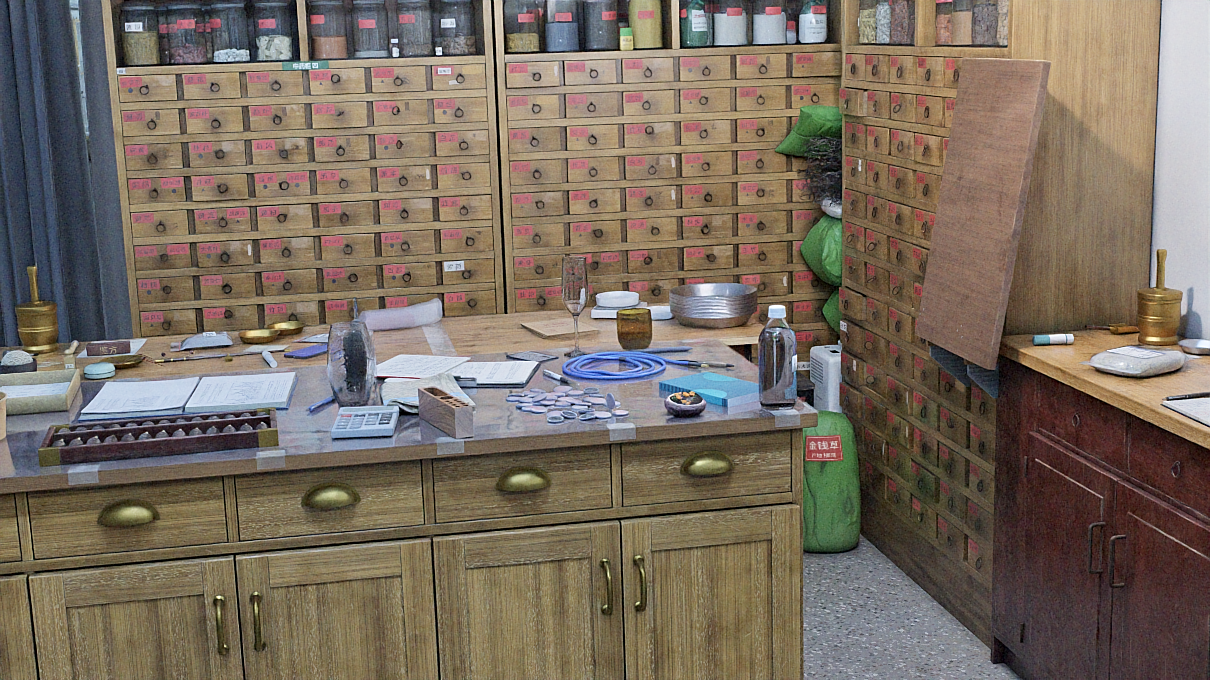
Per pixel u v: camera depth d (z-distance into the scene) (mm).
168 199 4918
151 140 4872
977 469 4118
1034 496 3674
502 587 2777
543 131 5113
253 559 2673
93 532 2632
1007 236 3635
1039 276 3879
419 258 5112
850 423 4891
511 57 5044
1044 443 3613
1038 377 3663
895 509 4737
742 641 2892
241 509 2675
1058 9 3752
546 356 3353
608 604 2774
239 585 2677
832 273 5121
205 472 2621
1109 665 3382
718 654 2887
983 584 4130
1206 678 2997
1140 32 3806
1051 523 3597
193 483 2650
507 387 3081
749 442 2838
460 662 2785
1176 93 3770
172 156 4895
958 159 3942
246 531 2684
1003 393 3858
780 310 2819
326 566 2701
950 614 4373
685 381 3024
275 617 2704
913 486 4560
